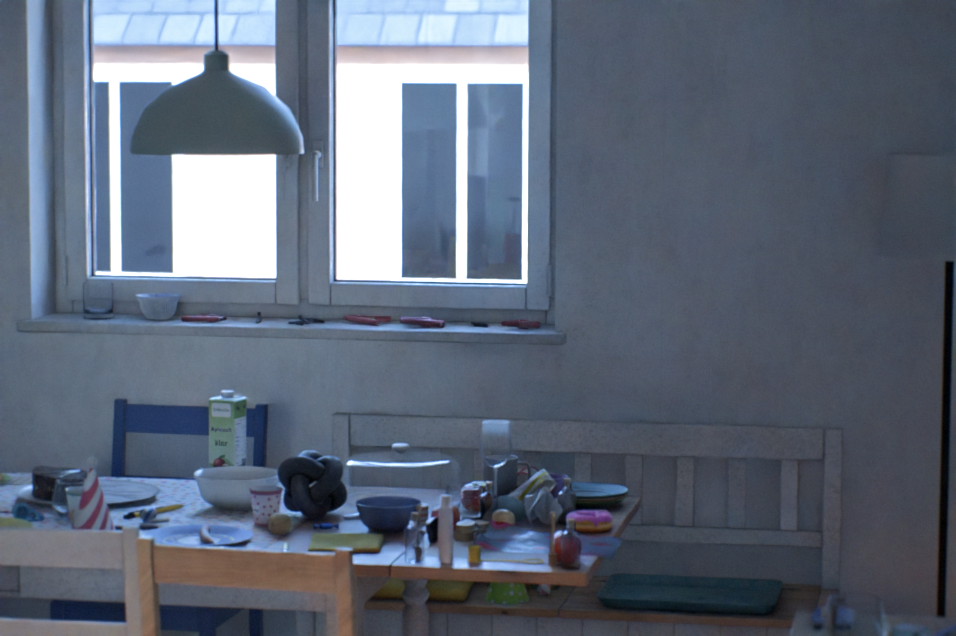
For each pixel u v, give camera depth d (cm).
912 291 612.7
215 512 558.4
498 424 562.7
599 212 625.2
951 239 570.8
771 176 616.3
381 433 636.1
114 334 652.3
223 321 652.8
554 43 640.6
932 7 604.9
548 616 593.6
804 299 617.8
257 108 532.9
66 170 666.3
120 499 567.5
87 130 666.2
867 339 615.9
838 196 613.7
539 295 645.7
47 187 665.5
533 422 628.4
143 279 665.4
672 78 618.4
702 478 627.1
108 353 653.1
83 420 656.3
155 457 653.5
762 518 625.2
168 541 523.5
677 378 625.7
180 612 603.8
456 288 649.6
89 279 668.1
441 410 637.9
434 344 636.5
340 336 636.8
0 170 653.6
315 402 643.9
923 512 617.6
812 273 616.8
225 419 583.4
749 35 613.8
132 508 562.9
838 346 617.4
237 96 533.2
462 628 599.9
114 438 648.9
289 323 646.4
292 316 660.9
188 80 539.6
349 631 452.9
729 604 587.7
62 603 610.0
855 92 610.4
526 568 498.3
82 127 664.2
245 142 528.6
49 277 668.6
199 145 527.0
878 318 614.9
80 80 663.0
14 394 659.1
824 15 610.0
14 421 659.9
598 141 623.4
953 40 604.8
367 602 601.6
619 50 620.2
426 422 633.6
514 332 628.9
